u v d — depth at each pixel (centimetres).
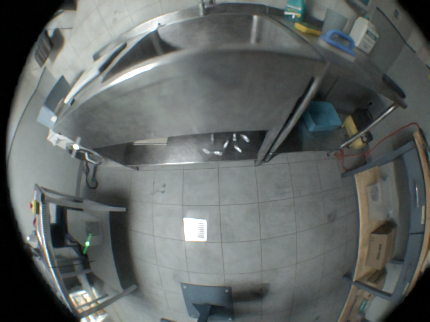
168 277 67.0
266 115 38.0
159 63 18.1
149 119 34.7
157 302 51.4
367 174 75.0
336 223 80.0
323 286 55.0
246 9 37.6
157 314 42.2
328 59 18.9
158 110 31.7
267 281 66.4
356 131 91.4
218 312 51.8
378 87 19.6
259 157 81.4
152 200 93.3
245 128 44.9
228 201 93.4
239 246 80.2
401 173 46.0
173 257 75.5
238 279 68.7
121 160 80.8
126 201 91.9
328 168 99.4
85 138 35.6
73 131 27.8
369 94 79.8
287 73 23.0
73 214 39.8
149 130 40.5
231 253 78.1
